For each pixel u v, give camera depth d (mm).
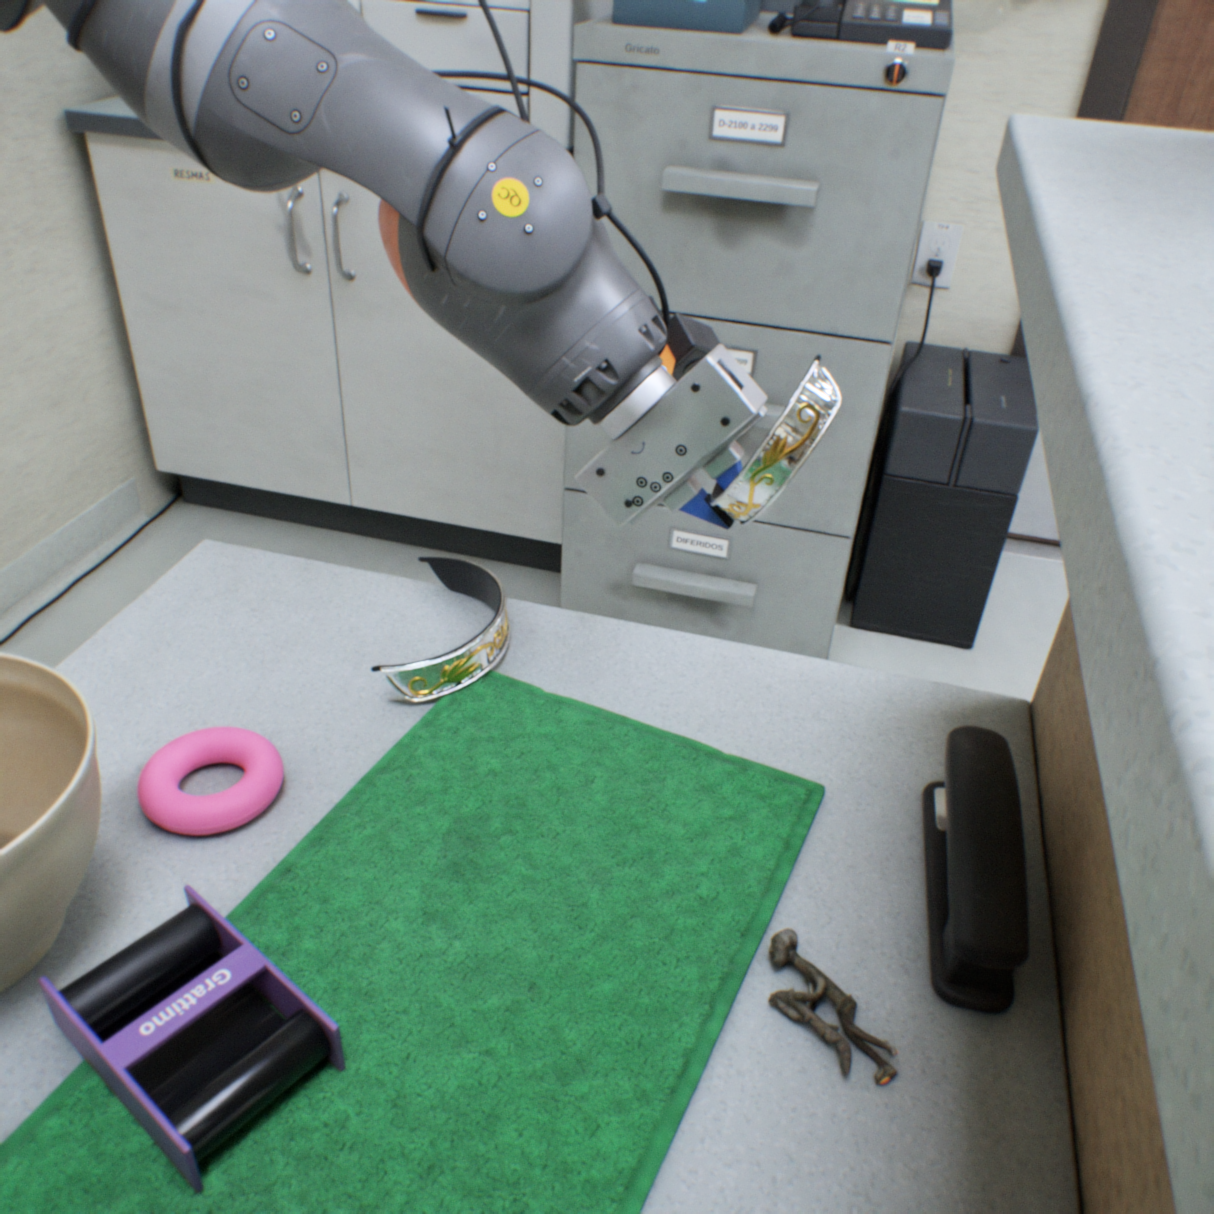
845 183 1358
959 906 487
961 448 1792
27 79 1736
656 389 688
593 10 1635
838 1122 445
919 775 623
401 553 2183
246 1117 412
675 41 1320
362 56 604
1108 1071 423
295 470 2099
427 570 2135
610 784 598
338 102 598
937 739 651
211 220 1851
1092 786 519
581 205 621
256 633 704
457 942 505
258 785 562
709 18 1343
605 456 718
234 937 465
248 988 474
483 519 2046
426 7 1583
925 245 1969
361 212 1772
